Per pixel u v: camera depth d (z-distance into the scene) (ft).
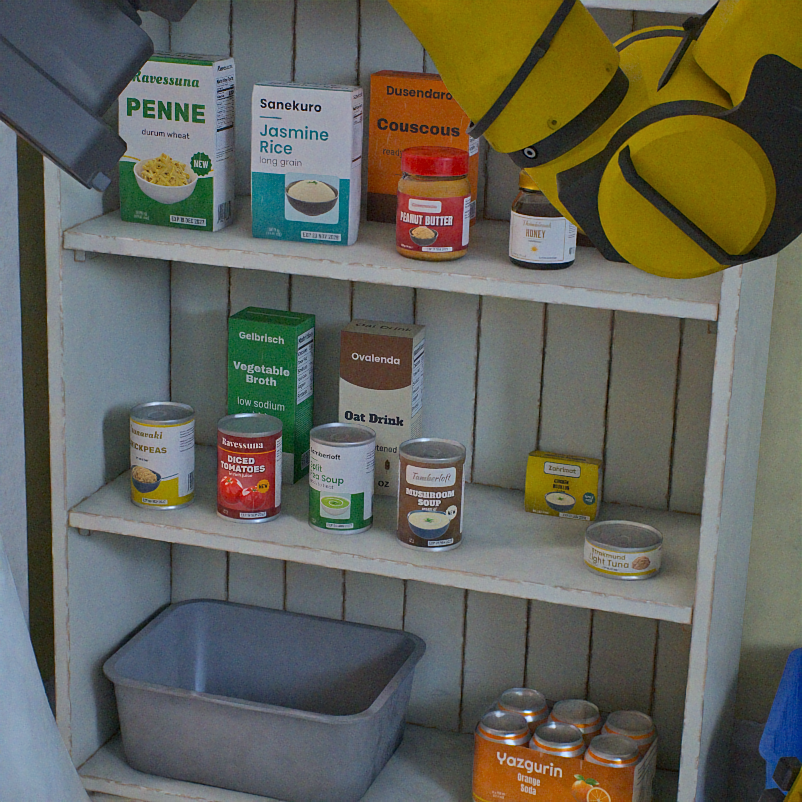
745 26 2.770
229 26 7.546
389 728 7.684
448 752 7.915
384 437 7.503
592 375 7.469
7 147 6.959
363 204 7.573
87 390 7.342
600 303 6.417
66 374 7.159
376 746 7.541
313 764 7.362
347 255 6.763
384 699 7.406
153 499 7.327
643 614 6.679
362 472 7.114
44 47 2.557
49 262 7.022
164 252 6.878
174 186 7.041
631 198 2.761
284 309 7.807
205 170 6.980
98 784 7.619
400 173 7.224
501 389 7.605
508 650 7.913
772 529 7.548
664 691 7.743
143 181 7.082
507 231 7.229
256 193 6.916
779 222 2.795
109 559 7.719
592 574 6.872
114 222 7.152
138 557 7.987
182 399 8.071
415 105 7.131
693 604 6.643
